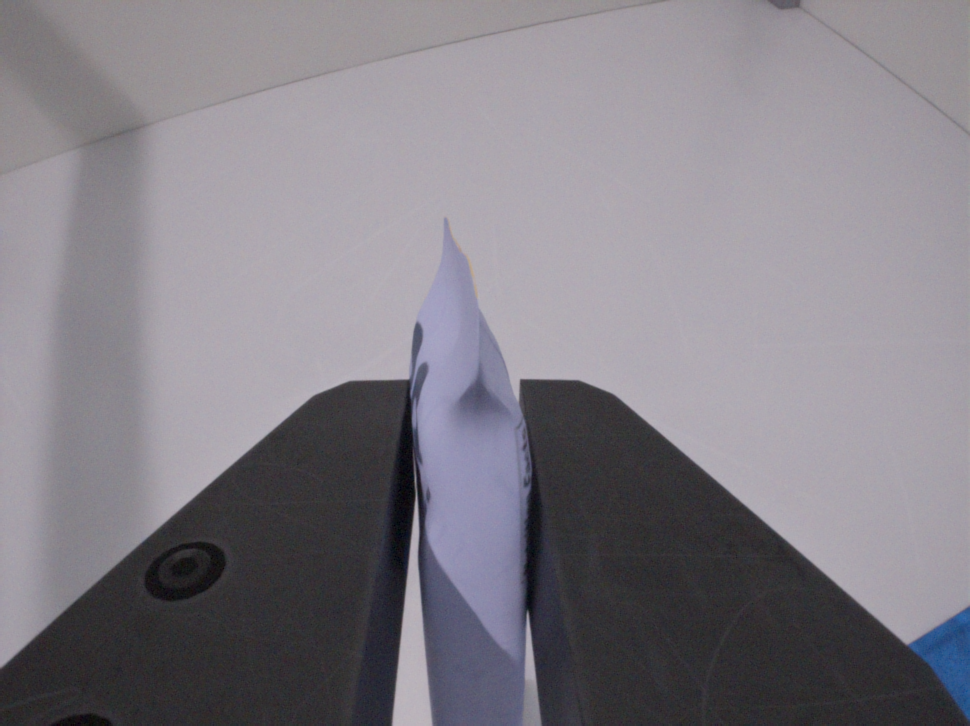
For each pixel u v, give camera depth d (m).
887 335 0.350
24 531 0.304
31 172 0.492
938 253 0.387
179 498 0.312
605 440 0.081
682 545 0.062
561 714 0.053
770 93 0.499
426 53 0.556
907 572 0.271
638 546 0.062
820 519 0.290
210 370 0.359
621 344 0.356
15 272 0.419
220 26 0.474
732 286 0.377
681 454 0.078
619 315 0.368
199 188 0.459
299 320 0.377
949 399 0.323
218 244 0.421
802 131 0.467
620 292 0.378
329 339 0.368
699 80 0.512
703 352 0.350
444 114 0.496
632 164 0.448
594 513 0.067
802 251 0.392
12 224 0.452
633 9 0.593
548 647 0.062
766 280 0.379
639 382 0.340
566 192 0.433
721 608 0.054
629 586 0.057
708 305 0.369
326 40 0.519
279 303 0.386
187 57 0.484
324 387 0.348
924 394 0.326
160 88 0.496
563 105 0.496
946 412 0.319
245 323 0.378
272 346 0.367
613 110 0.489
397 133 0.484
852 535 0.284
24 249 0.433
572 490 0.070
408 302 0.381
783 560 0.060
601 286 0.381
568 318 0.368
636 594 0.056
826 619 0.053
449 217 0.423
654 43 0.551
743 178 0.435
